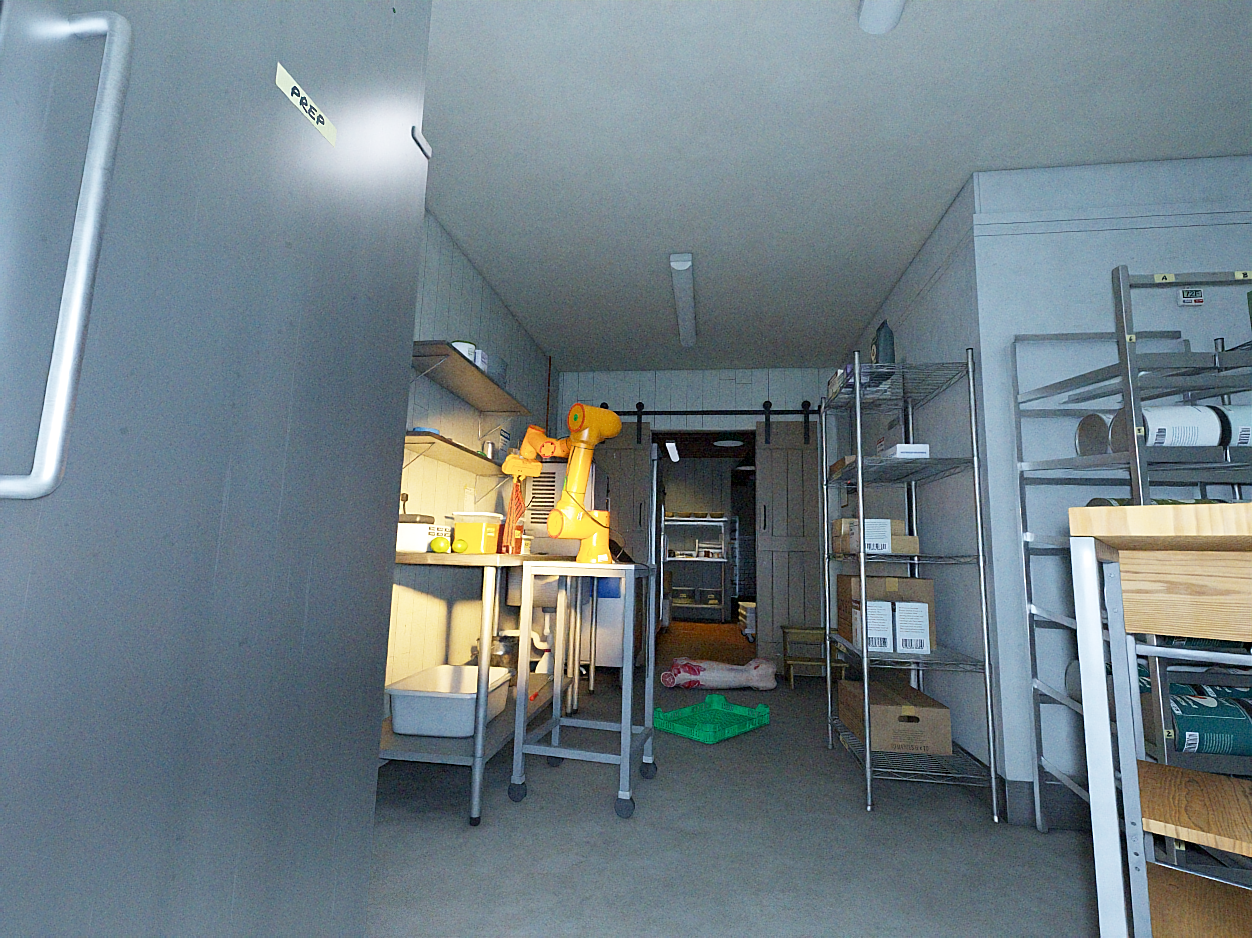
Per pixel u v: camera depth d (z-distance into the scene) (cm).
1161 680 151.6
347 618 89.7
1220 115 213.6
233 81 67.5
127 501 55.6
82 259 46.6
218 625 66.1
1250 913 115.0
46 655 48.9
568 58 197.1
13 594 46.6
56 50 49.3
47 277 48.8
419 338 279.1
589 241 312.1
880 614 243.8
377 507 97.5
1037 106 211.9
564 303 390.5
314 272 81.6
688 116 221.5
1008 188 244.9
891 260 322.7
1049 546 221.6
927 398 292.6
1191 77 197.5
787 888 165.3
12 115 46.2
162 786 59.4
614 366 518.1
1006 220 241.2
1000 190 245.3
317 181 82.1
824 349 461.5
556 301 387.7
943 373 272.7
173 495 60.4
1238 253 226.7
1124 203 237.4
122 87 49.4
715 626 790.8
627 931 144.3
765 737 304.7
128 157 55.4
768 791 233.9
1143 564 109.3
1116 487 221.1
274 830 74.9
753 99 212.4
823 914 153.6
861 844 192.3
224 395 66.6
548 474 431.5
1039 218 239.4
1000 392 232.0
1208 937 107.0
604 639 408.8
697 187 263.9
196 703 63.3
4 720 46.0
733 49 191.8
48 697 49.1
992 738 216.1
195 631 63.1
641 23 183.4
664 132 230.3
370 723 96.0
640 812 211.4
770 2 175.2
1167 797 114.8
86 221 47.0
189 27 61.8
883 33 184.4
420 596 282.0
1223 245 227.9
